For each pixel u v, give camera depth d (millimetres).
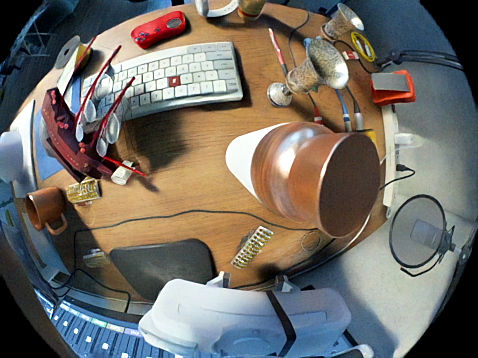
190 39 210
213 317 98
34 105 146
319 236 306
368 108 285
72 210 218
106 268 249
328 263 354
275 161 79
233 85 208
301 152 69
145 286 256
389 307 114
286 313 99
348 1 300
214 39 216
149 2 679
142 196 241
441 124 179
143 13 703
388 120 277
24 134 140
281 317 86
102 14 587
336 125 275
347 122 243
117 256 237
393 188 299
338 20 130
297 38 234
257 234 273
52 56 520
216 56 200
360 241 352
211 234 269
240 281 298
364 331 104
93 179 216
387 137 296
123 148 224
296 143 75
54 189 186
